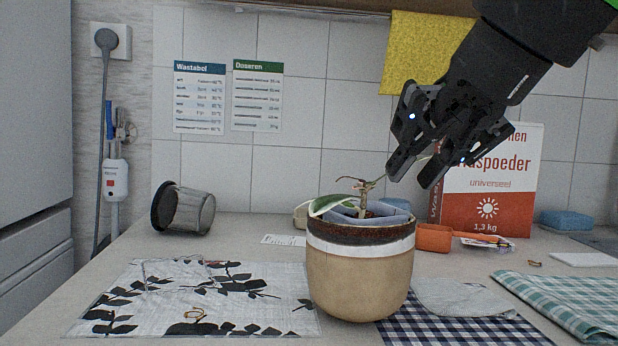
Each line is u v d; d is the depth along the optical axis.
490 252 0.798
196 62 0.922
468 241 0.822
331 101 0.968
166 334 0.441
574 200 1.069
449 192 0.892
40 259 0.756
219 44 0.924
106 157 0.937
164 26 0.906
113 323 0.456
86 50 0.902
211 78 0.930
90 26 0.858
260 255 0.700
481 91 0.382
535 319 0.533
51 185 0.781
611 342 0.483
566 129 1.040
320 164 0.985
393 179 0.456
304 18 0.943
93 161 0.935
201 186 0.961
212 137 0.949
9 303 0.666
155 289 0.545
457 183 0.890
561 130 1.039
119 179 0.865
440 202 0.902
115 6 0.897
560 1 0.325
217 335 0.445
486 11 0.358
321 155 0.982
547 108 1.027
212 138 0.950
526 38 0.342
